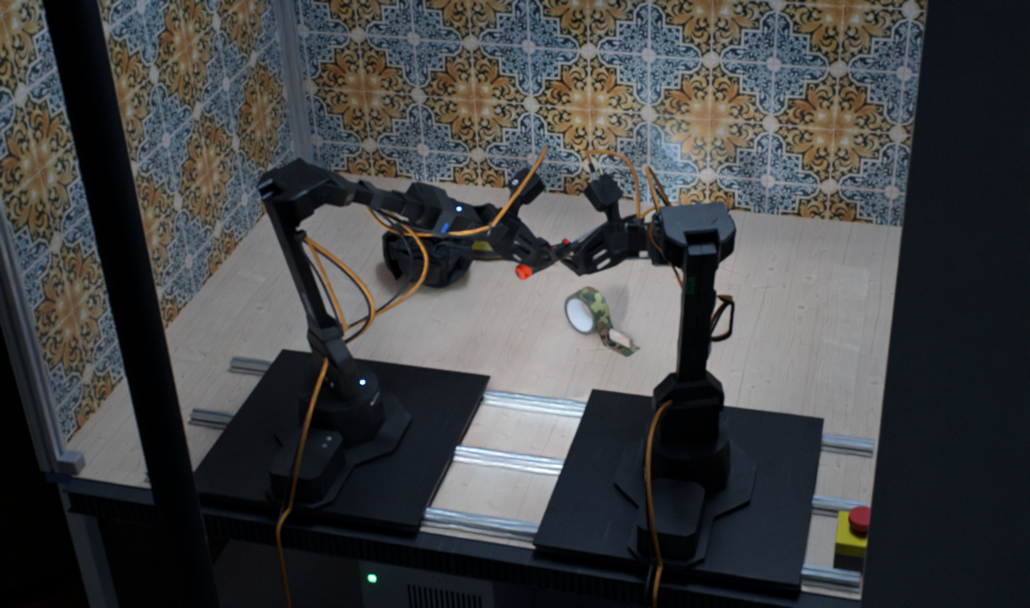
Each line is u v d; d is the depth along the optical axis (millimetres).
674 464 2047
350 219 2898
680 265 1887
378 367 2402
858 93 2681
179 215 2578
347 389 2175
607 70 2790
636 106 2813
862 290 2605
